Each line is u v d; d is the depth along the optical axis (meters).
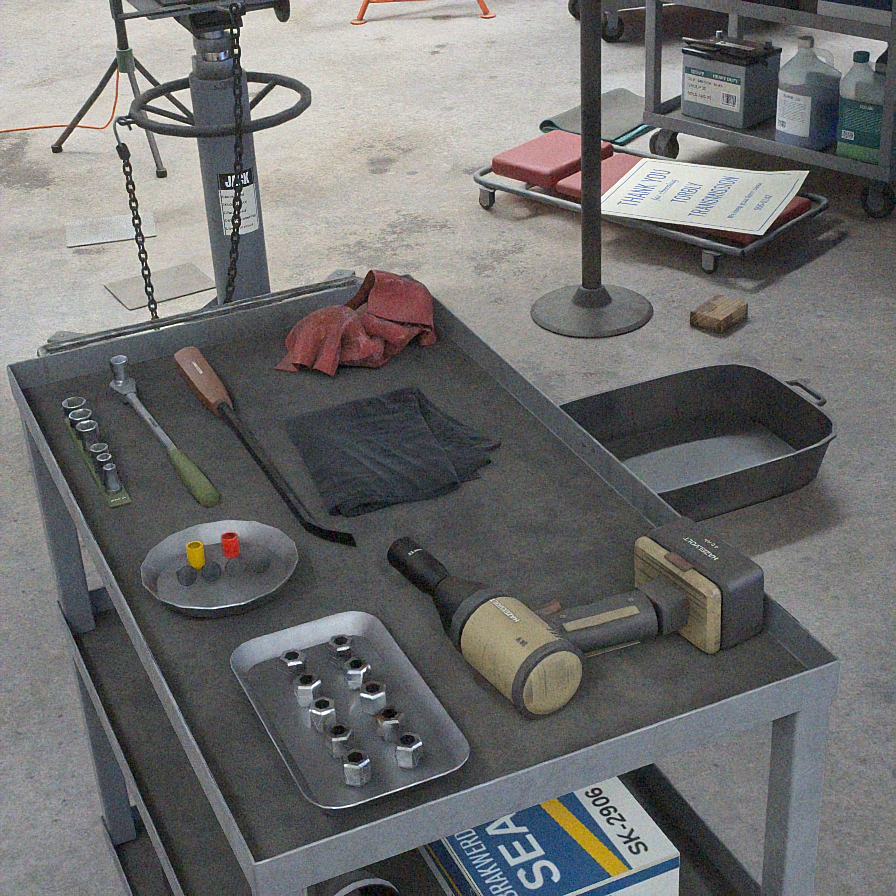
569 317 3.930
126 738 1.891
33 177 5.023
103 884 2.390
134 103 3.176
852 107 4.369
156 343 1.979
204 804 1.787
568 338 3.879
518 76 5.679
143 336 1.968
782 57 5.724
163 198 4.813
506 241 4.409
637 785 1.781
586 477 1.694
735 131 4.683
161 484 1.722
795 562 3.024
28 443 1.935
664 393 3.454
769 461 3.120
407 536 1.612
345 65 5.890
